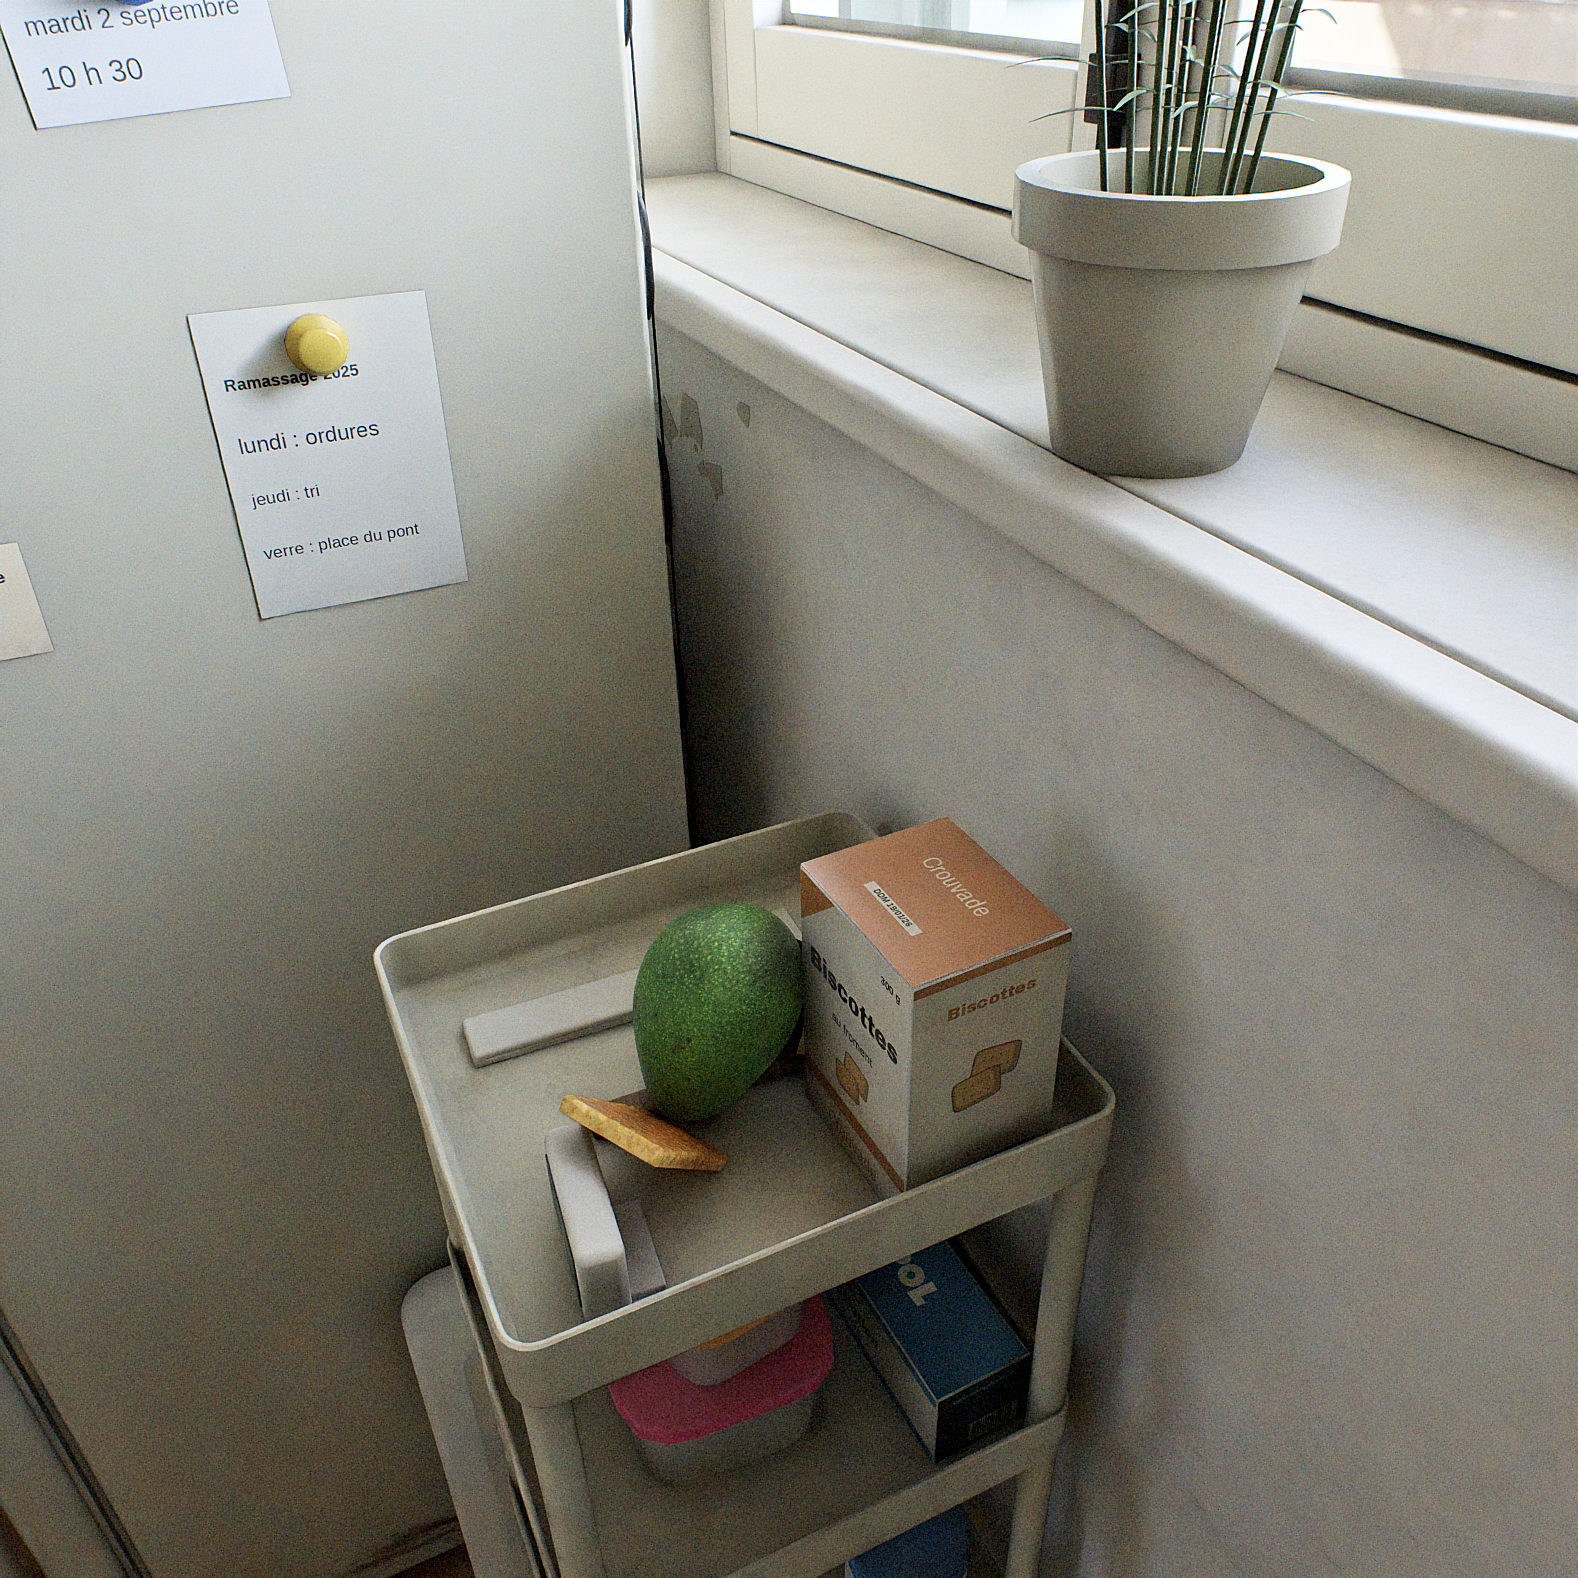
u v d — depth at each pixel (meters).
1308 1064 0.463
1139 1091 0.569
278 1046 0.805
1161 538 0.431
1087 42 0.635
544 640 0.749
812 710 0.794
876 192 0.847
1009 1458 0.654
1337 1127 0.458
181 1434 0.929
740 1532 0.647
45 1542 0.923
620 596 0.756
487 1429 0.956
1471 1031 0.392
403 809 0.763
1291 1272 0.503
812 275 0.752
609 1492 0.665
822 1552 0.618
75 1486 0.918
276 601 0.672
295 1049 0.812
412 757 0.749
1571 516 0.438
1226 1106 0.514
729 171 1.039
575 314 0.667
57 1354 0.848
